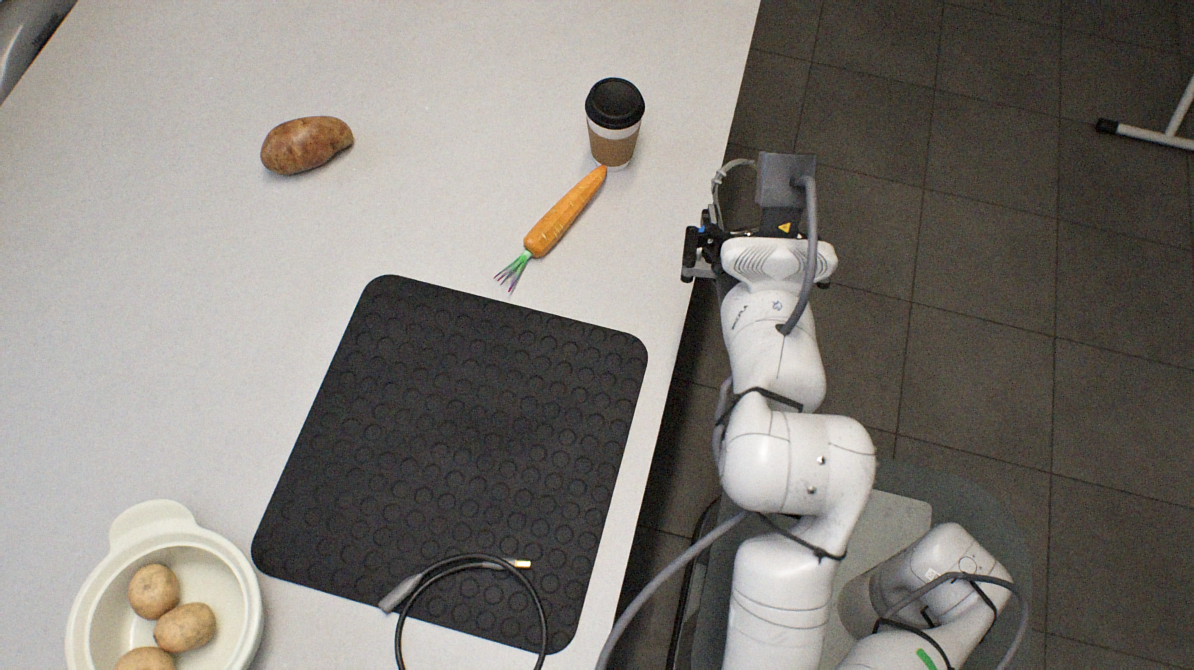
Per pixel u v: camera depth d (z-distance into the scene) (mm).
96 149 997
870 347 1703
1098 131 1968
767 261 657
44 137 1003
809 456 552
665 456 1590
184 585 777
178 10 1098
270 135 950
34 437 841
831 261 656
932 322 1732
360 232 957
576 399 873
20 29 1146
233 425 853
